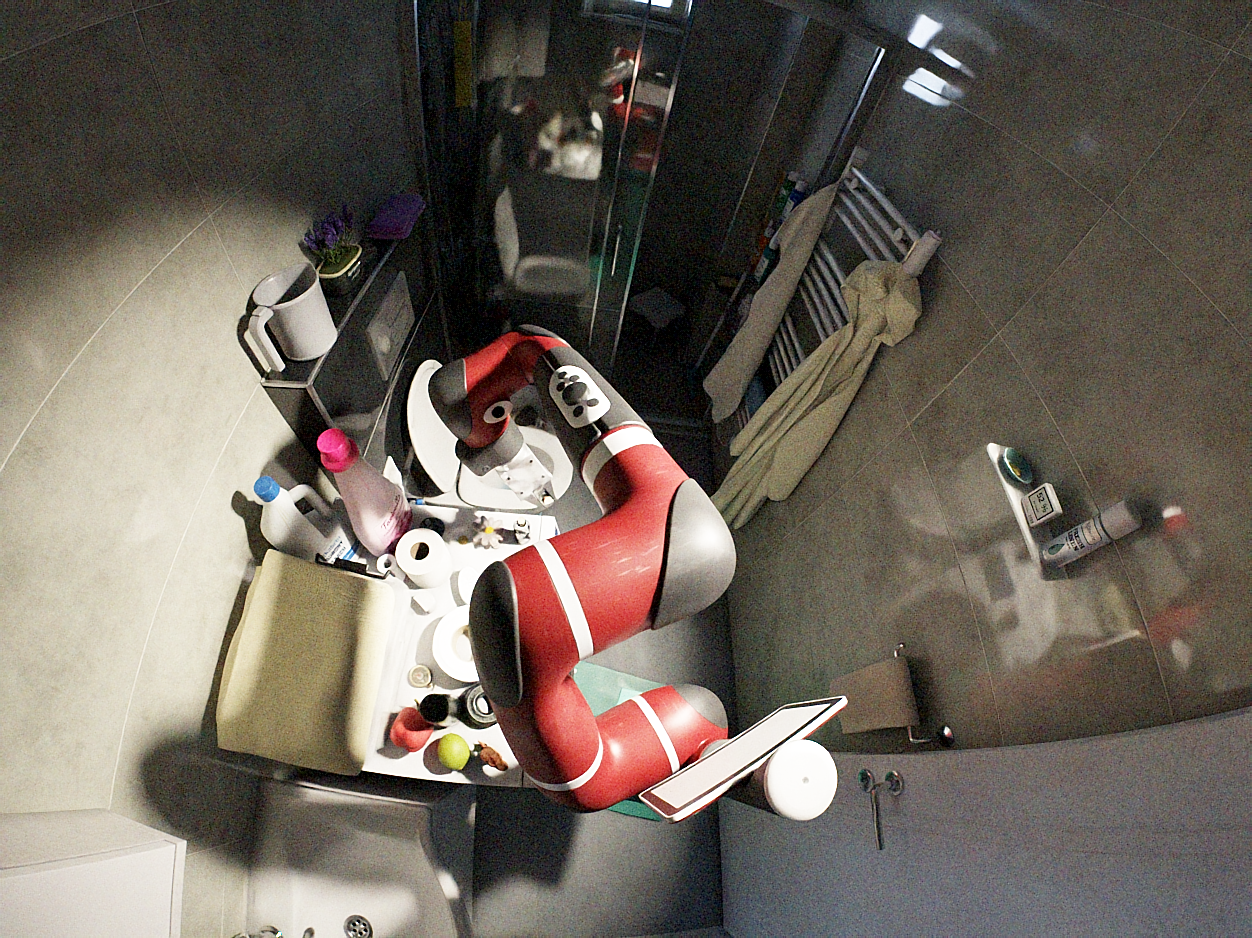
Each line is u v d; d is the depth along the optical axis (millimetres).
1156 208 347
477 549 968
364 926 596
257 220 554
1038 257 570
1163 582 365
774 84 1359
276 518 629
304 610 617
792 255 1241
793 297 1529
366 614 636
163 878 245
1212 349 304
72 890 139
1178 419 358
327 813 624
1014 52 509
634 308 2455
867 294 917
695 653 1775
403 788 890
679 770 572
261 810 582
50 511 267
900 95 868
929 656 787
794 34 1165
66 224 230
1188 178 289
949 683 719
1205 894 155
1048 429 573
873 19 908
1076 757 367
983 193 671
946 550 787
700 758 542
